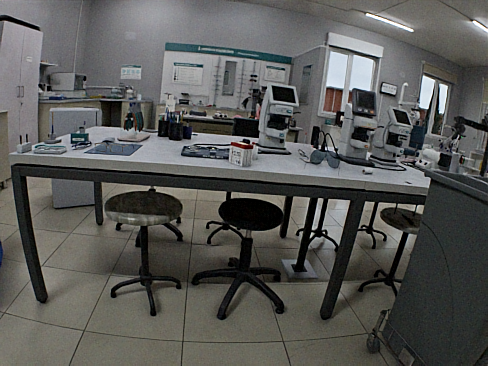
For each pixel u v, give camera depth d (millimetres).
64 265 1496
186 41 5256
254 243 2135
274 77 5647
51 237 1759
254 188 1096
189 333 1195
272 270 1640
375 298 1572
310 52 4653
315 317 1389
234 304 1438
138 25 5018
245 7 5169
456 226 789
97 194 1982
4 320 962
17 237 1653
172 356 1050
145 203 1281
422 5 3495
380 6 4077
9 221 1831
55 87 3881
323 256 2042
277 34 5418
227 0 5082
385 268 1929
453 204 807
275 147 1529
